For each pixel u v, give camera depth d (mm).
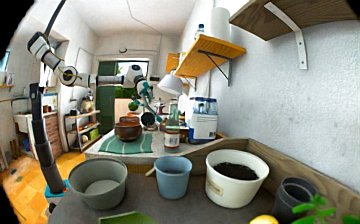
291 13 123
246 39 411
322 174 128
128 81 546
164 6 1365
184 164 293
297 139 233
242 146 381
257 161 289
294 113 245
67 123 1525
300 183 166
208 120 502
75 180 164
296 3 85
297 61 213
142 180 296
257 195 255
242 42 441
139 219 143
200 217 195
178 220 184
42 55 178
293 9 107
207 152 348
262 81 360
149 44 2484
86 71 1972
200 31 514
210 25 417
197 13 1158
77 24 1012
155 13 1555
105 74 2507
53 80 1052
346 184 66
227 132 584
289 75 250
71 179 150
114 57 2315
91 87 439
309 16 95
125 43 2301
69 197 142
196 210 215
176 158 301
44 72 306
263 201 229
